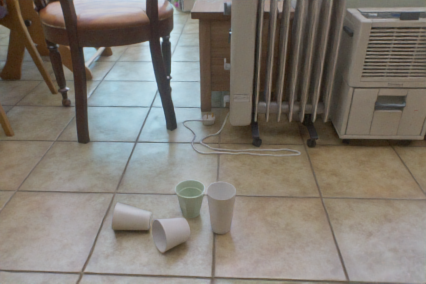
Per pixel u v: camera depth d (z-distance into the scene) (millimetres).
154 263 1012
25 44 1838
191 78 2159
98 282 962
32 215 1182
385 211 1175
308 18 1349
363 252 1034
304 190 1270
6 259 1031
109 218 1165
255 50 1449
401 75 1353
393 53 1300
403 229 1107
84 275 981
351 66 1348
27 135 1619
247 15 1279
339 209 1186
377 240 1071
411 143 1518
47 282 964
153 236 1071
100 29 1375
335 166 1388
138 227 1089
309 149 1490
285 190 1272
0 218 1172
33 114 1792
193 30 3060
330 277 965
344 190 1267
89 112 1801
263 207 1199
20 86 2093
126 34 1408
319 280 959
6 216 1180
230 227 1113
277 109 1508
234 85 1408
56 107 1855
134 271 990
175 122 1640
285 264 1003
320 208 1191
